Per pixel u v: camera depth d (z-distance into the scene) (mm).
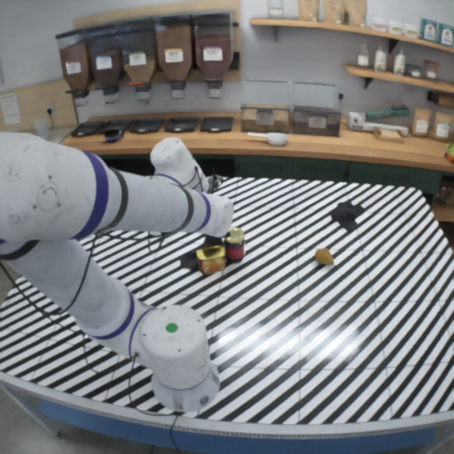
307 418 876
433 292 1199
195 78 2339
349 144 2017
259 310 1206
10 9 2034
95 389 965
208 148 2016
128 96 2495
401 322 1109
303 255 1414
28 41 2228
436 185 1932
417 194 1744
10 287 2354
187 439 1315
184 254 1449
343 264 1360
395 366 975
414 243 1432
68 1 2021
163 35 1886
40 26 2148
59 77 2427
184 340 787
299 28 2036
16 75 2423
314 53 2130
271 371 1013
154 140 2138
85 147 2143
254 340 1109
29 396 1654
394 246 1425
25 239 377
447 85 1924
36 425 1510
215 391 938
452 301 1150
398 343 1043
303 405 911
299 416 884
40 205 355
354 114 2156
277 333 1125
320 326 1135
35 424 1514
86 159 441
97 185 443
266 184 1849
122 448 1462
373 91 2218
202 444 1295
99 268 734
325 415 877
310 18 1827
